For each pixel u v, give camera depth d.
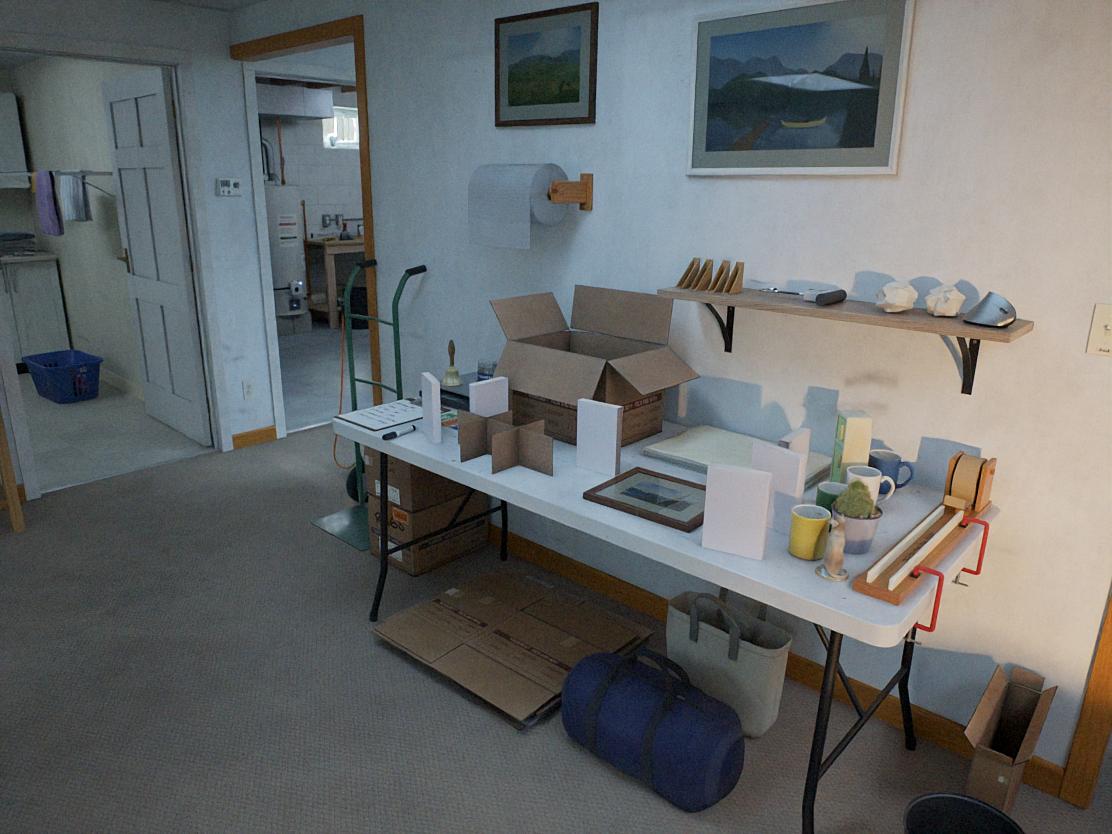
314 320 8.458
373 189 3.409
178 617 2.741
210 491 3.846
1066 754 1.935
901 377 2.030
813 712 2.286
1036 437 1.840
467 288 3.121
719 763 1.849
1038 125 1.707
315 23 3.450
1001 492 1.919
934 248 1.909
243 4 3.771
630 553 2.816
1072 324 1.742
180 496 3.781
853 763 2.082
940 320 1.783
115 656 2.509
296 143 7.911
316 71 4.334
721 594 2.313
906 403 2.035
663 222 2.430
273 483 3.957
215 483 3.947
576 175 2.626
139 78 4.078
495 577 2.929
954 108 1.814
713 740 1.856
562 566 3.057
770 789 1.991
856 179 2.003
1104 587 1.804
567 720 2.093
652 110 2.373
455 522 3.141
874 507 1.633
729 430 2.424
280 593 2.912
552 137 2.662
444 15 2.893
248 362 4.412
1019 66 1.707
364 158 3.386
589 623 2.629
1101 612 1.819
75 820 1.858
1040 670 1.939
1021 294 1.800
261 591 2.924
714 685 2.210
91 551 3.212
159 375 4.788
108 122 4.514
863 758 2.101
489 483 2.053
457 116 2.957
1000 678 1.933
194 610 2.787
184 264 4.158
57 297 6.100
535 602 2.762
